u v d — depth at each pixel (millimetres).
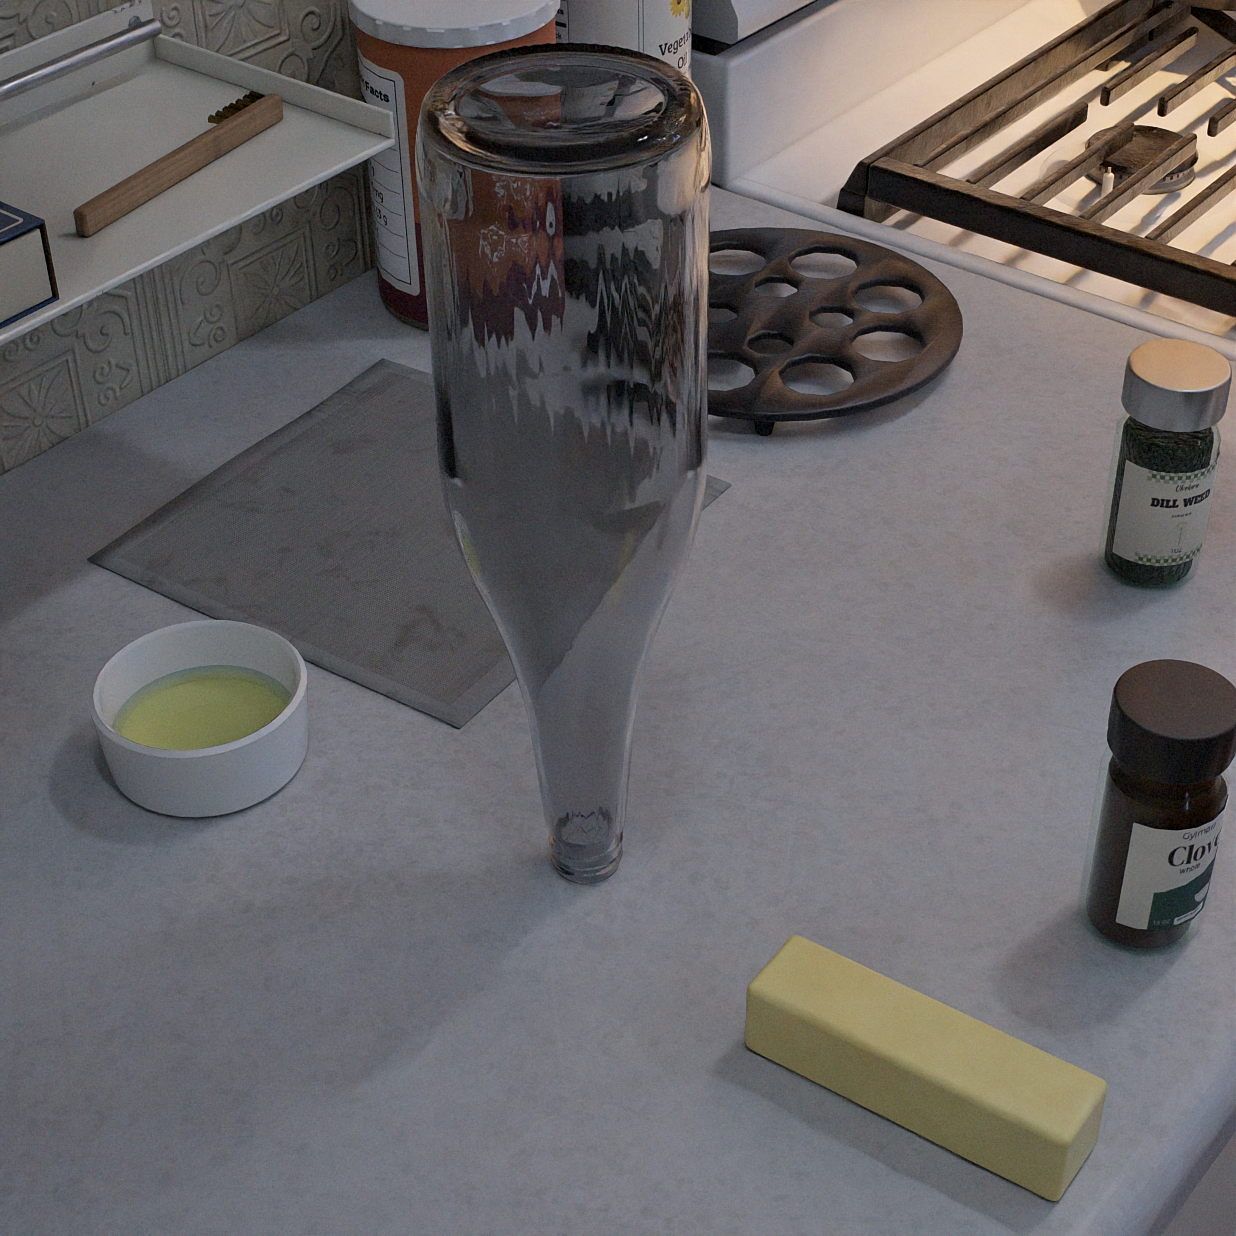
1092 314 1142
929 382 1064
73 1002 762
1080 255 1160
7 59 938
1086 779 848
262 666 881
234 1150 708
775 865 813
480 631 928
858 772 854
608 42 1143
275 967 774
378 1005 759
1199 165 1307
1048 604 940
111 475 1032
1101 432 1050
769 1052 732
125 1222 686
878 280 1143
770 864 813
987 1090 683
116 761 829
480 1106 722
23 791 852
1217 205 1271
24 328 805
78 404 1059
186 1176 700
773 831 827
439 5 1047
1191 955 772
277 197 887
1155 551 928
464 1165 703
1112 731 730
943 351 1080
